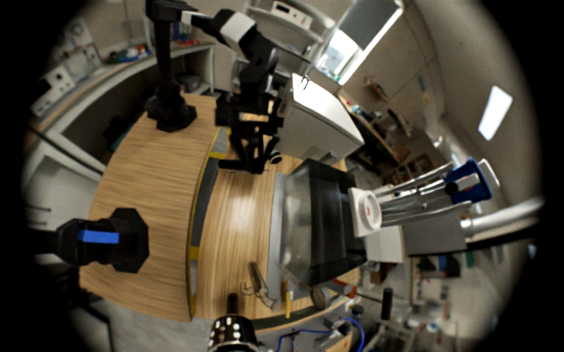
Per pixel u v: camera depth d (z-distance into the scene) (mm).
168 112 260
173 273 146
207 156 364
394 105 1388
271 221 308
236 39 77
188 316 96
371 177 2604
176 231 204
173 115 283
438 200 96
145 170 211
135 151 204
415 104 1152
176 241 192
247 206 305
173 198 235
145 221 163
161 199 214
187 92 1075
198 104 417
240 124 120
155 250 148
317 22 626
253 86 132
